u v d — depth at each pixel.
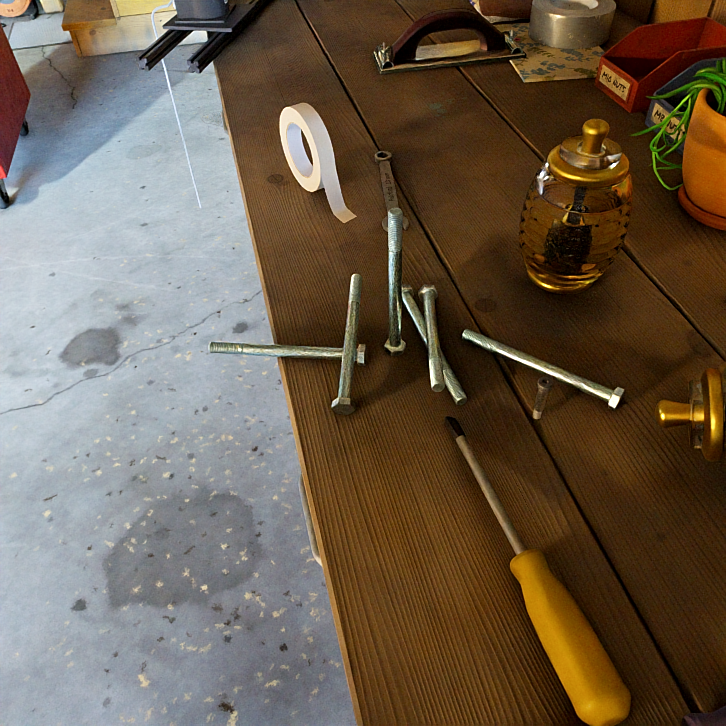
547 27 1.000
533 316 0.578
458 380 0.526
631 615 0.386
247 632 1.234
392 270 0.484
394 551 0.421
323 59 1.022
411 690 0.361
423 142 0.816
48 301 1.961
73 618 1.264
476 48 1.006
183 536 1.383
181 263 2.077
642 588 0.398
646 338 0.553
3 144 2.266
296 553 1.347
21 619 1.266
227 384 1.694
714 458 0.433
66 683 1.178
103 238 2.192
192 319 1.882
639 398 0.506
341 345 0.559
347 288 0.614
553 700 0.355
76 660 1.207
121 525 1.407
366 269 0.634
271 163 0.790
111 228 2.233
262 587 1.296
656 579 0.402
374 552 0.421
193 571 1.325
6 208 2.348
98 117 2.865
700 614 0.386
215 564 1.335
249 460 1.519
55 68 3.290
